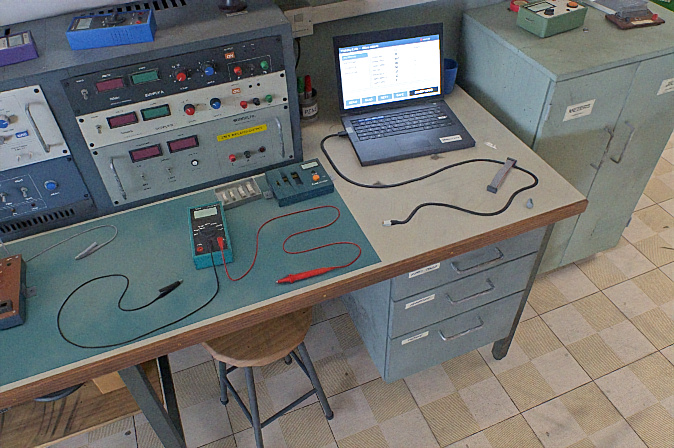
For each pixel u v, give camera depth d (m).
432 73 1.591
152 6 1.281
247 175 1.421
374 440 1.701
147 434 1.737
